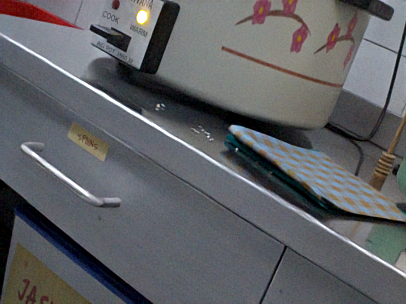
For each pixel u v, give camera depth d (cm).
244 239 65.2
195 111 83.8
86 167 77.9
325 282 60.1
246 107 83.5
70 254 95.3
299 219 60.4
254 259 64.5
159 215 71.5
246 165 68.4
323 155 82.2
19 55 83.7
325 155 82.5
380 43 114.2
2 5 155.2
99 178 76.7
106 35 80.2
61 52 88.2
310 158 78.5
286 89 84.3
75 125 79.1
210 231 67.6
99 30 80.9
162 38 81.7
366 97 115.7
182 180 69.8
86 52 94.6
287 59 82.7
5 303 105.7
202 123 79.0
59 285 97.6
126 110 72.8
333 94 91.2
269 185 64.6
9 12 157.5
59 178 75.1
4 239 166.2
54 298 98.5
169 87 84.3
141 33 81.6
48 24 105.8
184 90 83.2
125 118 72.8
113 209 75.3
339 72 89.4
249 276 64.8
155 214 71.8
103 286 92.3
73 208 79.1
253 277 64.6
